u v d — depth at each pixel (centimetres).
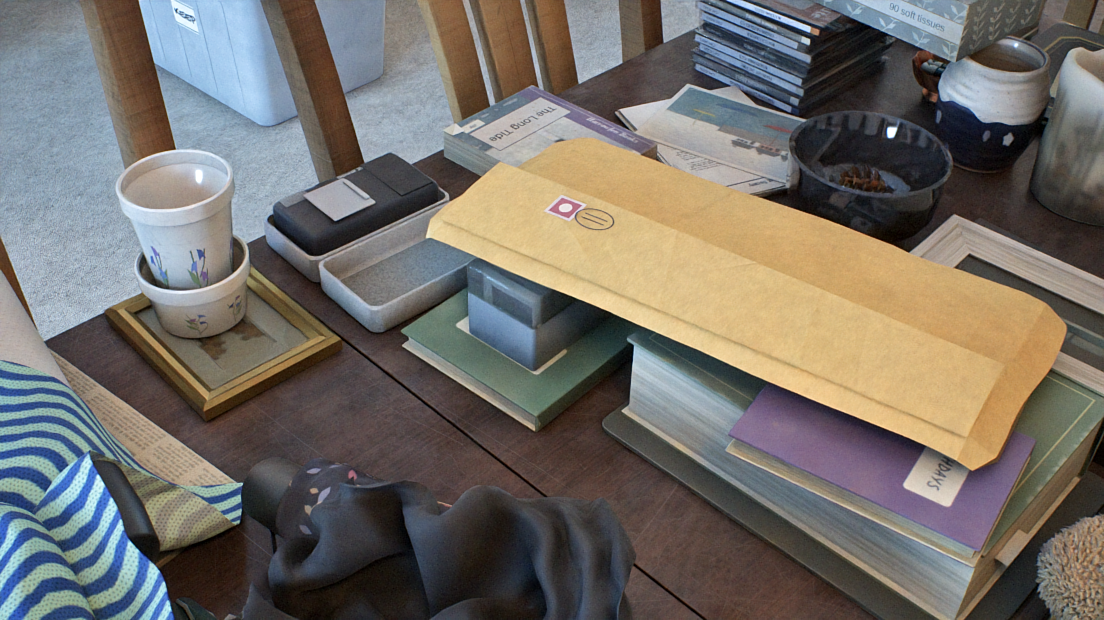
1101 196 92.9
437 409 77.7
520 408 76.5
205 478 72.0
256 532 69.6
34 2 291.7
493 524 49.6
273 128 248.3
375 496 50.4
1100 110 89.4
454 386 79.4
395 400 78.2
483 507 48.8
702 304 69.3
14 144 241.8
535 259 73.3
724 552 69.1
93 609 53.9
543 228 74.6
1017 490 63.9
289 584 49.4
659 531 70.2
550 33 112.1
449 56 104.5
